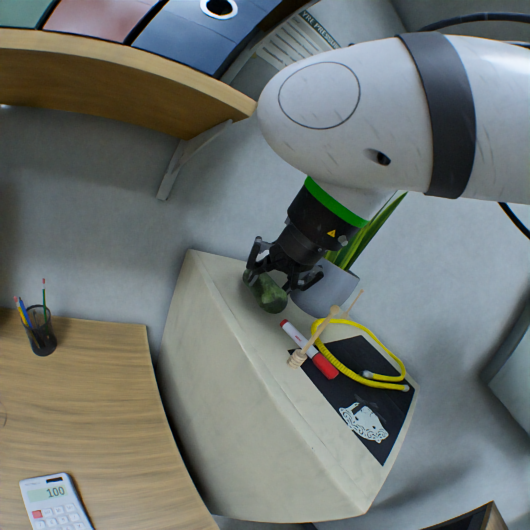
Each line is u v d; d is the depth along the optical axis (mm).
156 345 617
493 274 261
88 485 116
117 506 114
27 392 159
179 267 504
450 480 182
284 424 185
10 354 173
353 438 178
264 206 521
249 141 384
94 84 67
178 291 498
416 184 71
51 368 242
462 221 337
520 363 130
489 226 262
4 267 192
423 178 63
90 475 134
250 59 227
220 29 52
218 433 287
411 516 197
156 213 390
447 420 292
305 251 271
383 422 218
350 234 230
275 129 81
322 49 233
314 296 435
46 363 240
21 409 125
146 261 443
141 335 497
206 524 153
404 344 473
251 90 292
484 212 270
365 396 265
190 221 446
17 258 215
